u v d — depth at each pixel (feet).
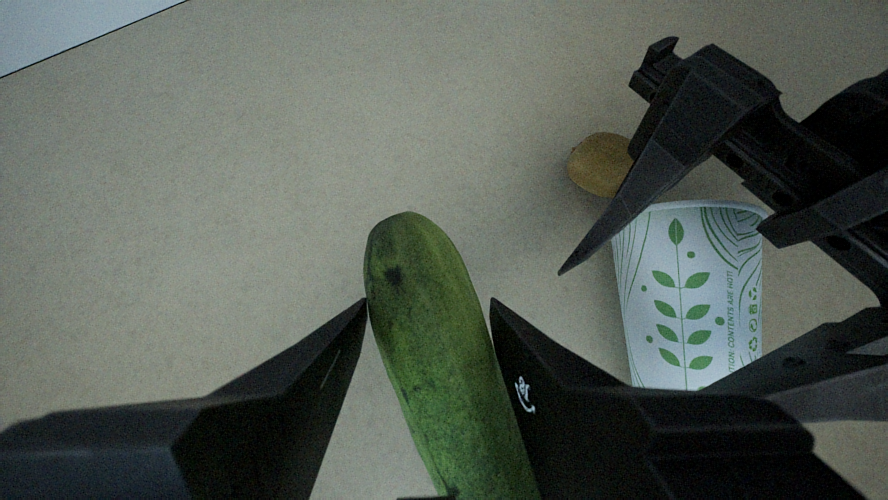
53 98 1.011
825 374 0.271
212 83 1.008
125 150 0.912
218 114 0.953
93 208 0.837
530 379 0.280
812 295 0.671
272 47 1.065
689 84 0.317
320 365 0.263
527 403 0.288
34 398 0.656
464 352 0.330
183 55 1.068
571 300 0.688
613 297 0.687
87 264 0.773
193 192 0.844
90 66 1.065
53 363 0.682
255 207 0.817
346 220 0.791
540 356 0.265
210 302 0.721
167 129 0.938
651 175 0.347
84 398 0.652
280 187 0.838
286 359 0.251
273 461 0.205
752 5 1.045
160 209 0.827
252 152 0.890
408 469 0.579
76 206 0.842
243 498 0.178
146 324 0.707
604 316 0.672
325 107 0.946
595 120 0.883
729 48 0.971
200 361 0.671
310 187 0.834
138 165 0.888
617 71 0.954
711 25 1.016
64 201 0.850
